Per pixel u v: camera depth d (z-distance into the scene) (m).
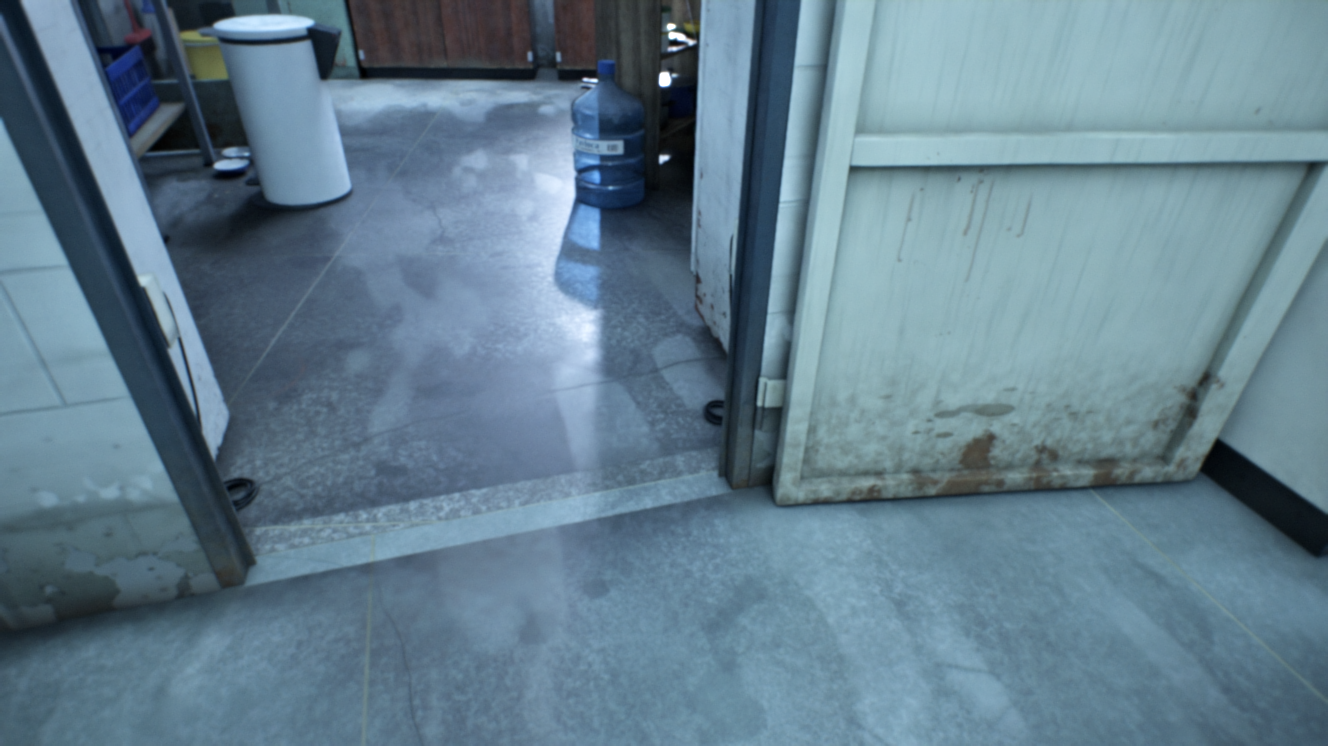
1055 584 1.306
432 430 1.627
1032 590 1.294
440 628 1.199
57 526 1.101
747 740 1.054
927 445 1.432
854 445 1.411
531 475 1.511
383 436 1.605
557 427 1.646
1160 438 1.491
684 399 1.747
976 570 1.329
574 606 1.242
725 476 1.516
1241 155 1.131
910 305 1.249
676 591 1.273
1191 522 1.444
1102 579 1.318
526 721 1.070
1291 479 1.394
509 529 1.385
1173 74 1.077
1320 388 1.324
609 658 1.160
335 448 1.568
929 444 1.431
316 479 1.487
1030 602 1.272
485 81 4.423
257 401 1.700
